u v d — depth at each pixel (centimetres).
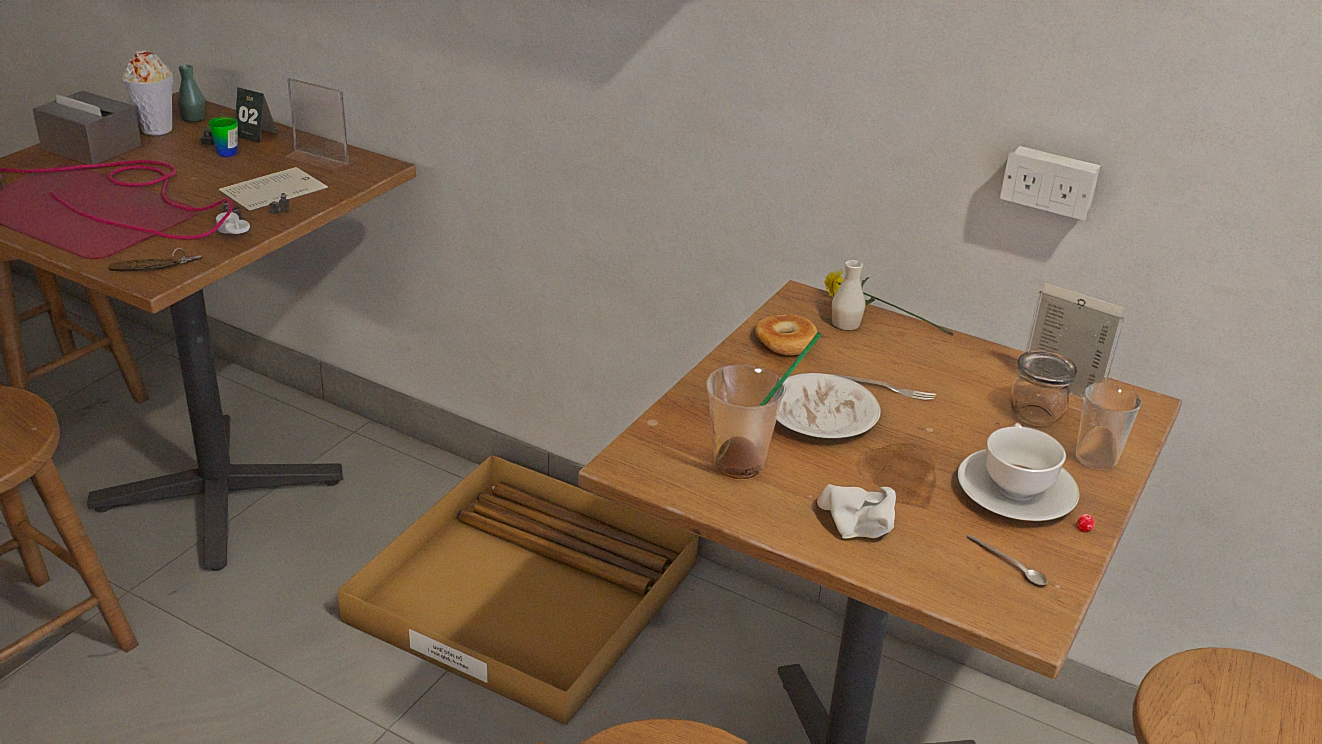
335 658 226.5
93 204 216.3
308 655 226.8
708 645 233.1
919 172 194.4
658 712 219.4
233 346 300.3
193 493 258.6
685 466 163.5
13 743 208.0
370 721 215.2
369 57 240.1
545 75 221.5
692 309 227.9
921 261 200.9
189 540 250.6
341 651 227.9
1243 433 186.9
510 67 224.6
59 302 290.2
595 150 223.2
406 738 212.4
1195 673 169.4
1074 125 179.5
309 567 245.7
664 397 176.3
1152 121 174.0
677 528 249.2
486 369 261.4
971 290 198.7
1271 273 174.9
